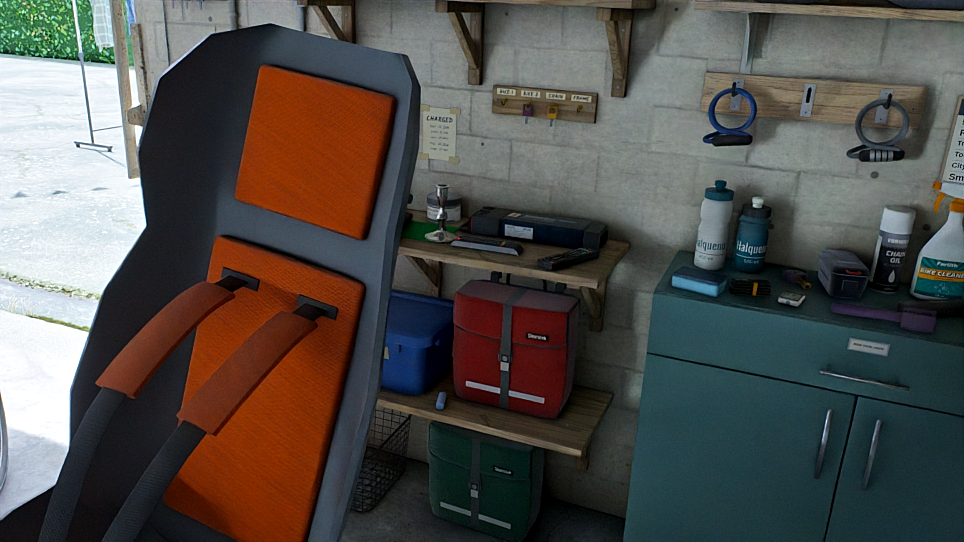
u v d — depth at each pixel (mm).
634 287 2124
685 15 1862
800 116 1813
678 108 1934
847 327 1591
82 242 4652
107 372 646
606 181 2063
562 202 2130
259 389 760
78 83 11740
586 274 1829
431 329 2126
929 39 1685
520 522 2208
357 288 714
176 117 718
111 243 4657
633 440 2269
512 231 2047
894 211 1729
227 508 785
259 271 749
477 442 2166
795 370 1660
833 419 1660
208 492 791
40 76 12383
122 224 5030
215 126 742
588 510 2398
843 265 1730
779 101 1821
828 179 1850
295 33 730
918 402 1582
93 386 755
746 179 1923
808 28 1769
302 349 739
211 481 789
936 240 1716
